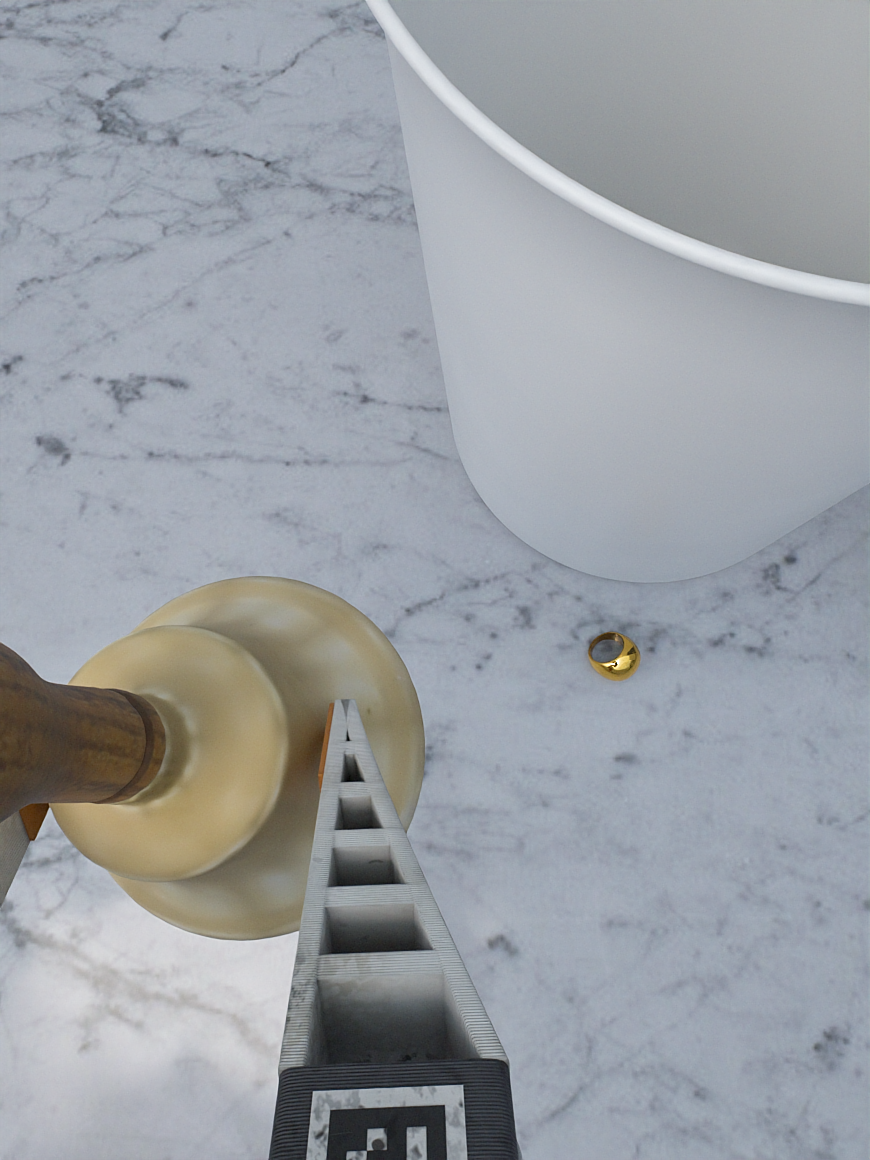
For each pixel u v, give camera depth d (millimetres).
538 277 199
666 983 391
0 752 78
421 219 257
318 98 517
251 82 522
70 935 407
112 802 124
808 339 170
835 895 396
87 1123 388
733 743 415
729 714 418
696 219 458
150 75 527
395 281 485
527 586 438
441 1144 86
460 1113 89
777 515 306
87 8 541
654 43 362
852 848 401
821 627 426
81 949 406
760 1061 381
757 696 420
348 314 481
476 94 331
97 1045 395
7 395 478
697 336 183
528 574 440
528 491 353
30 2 544
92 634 443
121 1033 396
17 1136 388
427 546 446
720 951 393
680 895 399
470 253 221
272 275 489
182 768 135
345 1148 86
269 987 398
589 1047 386
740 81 376
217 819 140
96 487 463
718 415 217
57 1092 391
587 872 403
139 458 466
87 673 148
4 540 458
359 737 151
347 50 525
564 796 412
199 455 464
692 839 405
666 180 437
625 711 421
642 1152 375
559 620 433
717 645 427
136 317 487
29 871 415
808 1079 379
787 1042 383
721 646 426
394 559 445
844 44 343
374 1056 113
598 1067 384
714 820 407
